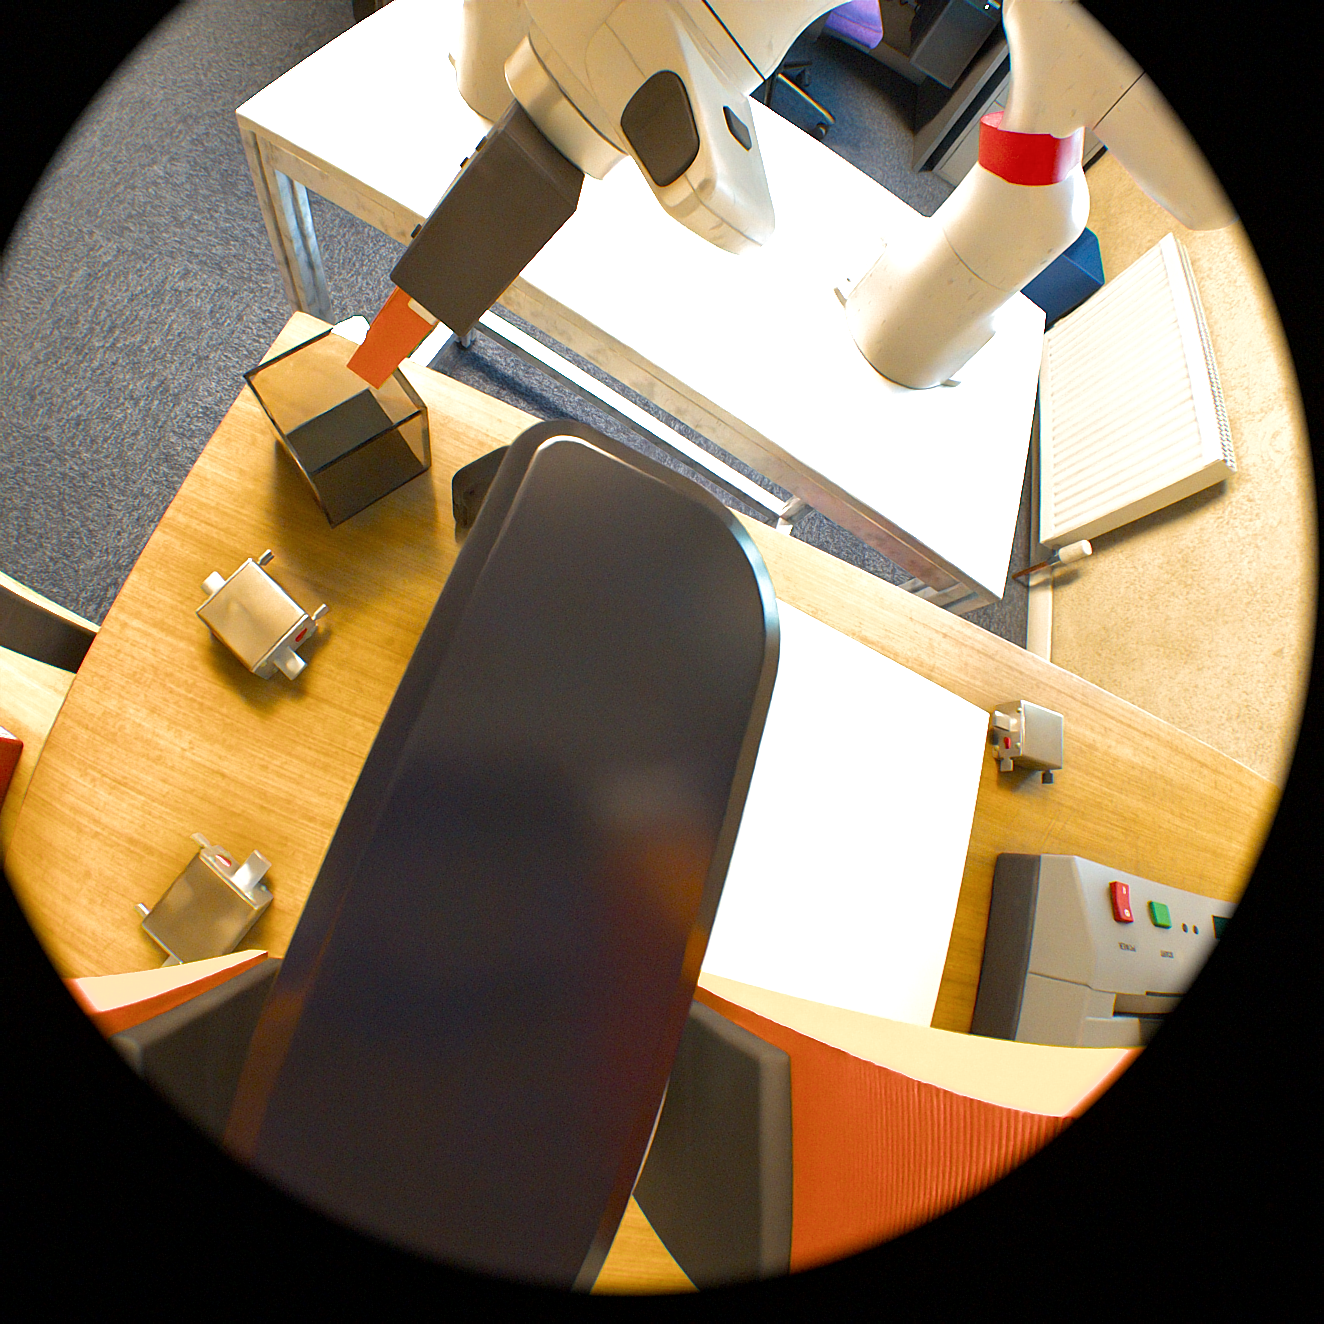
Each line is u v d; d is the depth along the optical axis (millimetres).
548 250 574
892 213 747
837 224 706
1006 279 516
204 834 322
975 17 1768
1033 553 1763
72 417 1159
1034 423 1952
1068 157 432
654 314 584
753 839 390
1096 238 1852
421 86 601
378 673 376
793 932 378
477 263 224
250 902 296
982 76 1858
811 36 1661
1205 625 1166
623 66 180
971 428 660
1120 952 342
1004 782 476
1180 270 1378
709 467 1384
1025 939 391
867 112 2305
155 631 346
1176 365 1327
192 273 1331
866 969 382
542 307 579
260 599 343
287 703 356
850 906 393
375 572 394
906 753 439
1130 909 362
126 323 1251
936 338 594
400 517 410
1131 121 360
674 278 606
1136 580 1388
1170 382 1334
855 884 399
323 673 367
